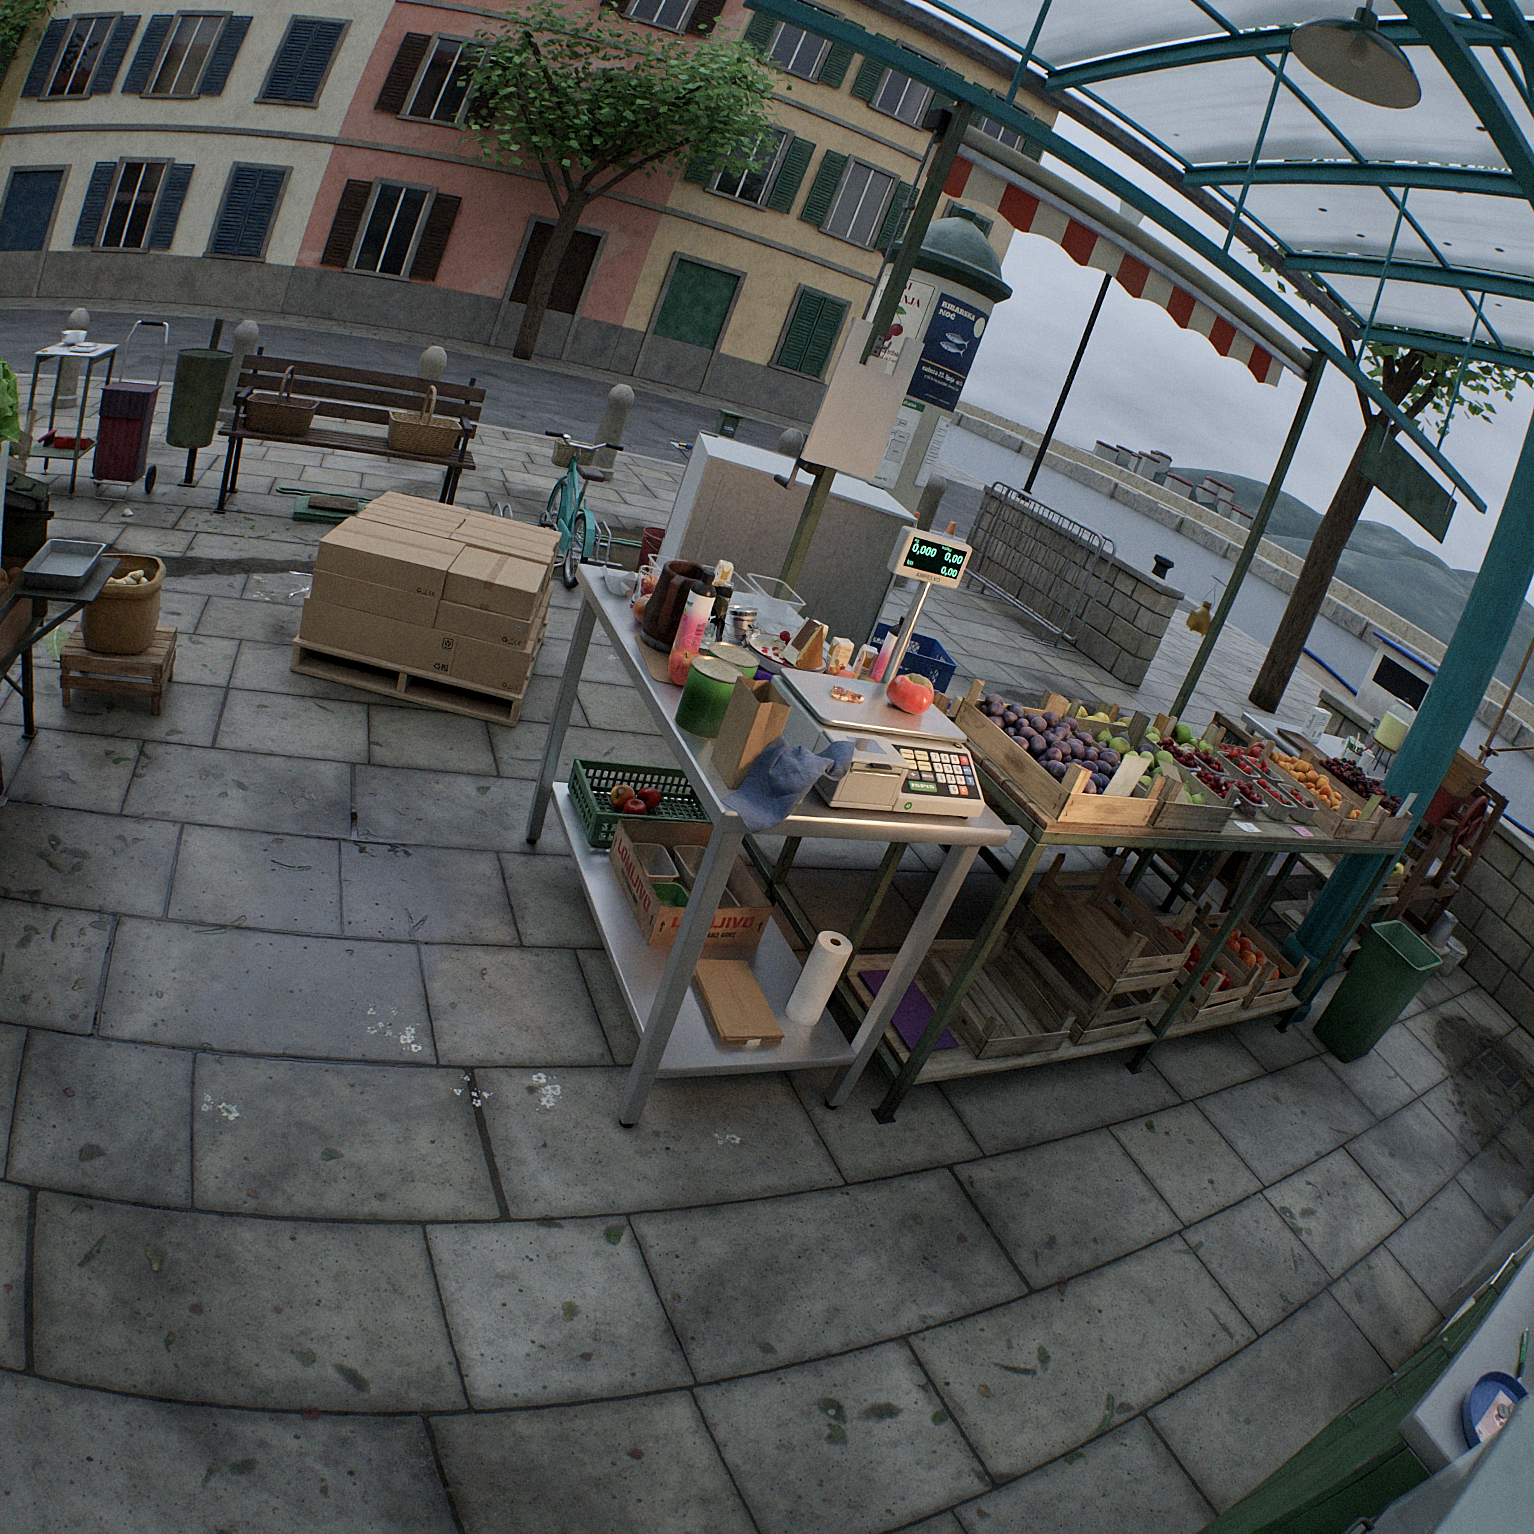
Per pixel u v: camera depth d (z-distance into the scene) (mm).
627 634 2031
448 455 4645
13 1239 935
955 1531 1154
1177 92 3239
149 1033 1515
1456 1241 2142
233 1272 1167
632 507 6800
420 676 3119
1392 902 3636
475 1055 1895
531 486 6456
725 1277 1599
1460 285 3477
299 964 1900
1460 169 2521
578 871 2339
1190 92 3185
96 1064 1371
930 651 5278
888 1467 1272
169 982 1658
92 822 1938
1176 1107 2520
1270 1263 1966
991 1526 1172
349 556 2913
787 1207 1815
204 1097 1460
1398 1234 2147
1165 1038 2602
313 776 2550
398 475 5699
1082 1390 1514
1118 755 2034
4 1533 443
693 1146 1891
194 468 4333
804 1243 1737
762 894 2290
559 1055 1995
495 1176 1628
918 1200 1939
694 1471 1177
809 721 1681
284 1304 1166
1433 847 3649
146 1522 648
